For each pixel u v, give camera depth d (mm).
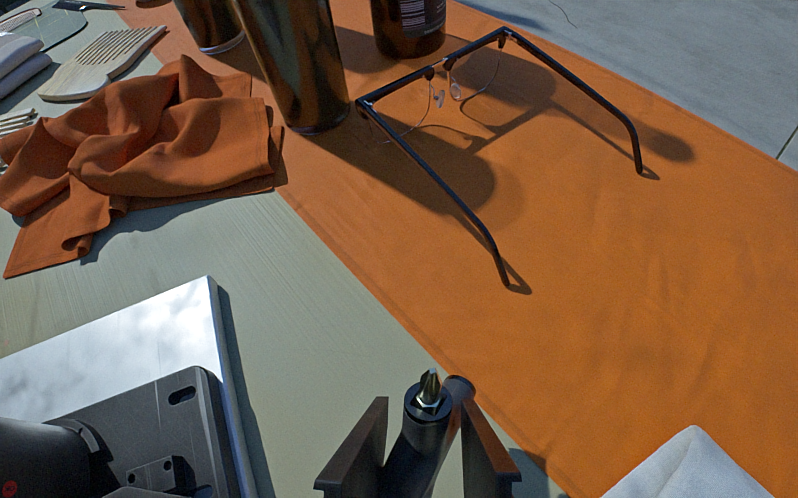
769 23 1556
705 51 1475
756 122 1241
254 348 211
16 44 410
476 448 90
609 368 184
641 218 225
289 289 228
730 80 1368
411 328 207
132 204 278
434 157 267
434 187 253
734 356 178
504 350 195
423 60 328
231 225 257
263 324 218
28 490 123
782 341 178
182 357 199
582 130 267
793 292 190
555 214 233
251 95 330
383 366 199
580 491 158
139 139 304
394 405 188
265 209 261
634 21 1629
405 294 217
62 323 232
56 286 249
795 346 175
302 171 273
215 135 296
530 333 198
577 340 193
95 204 277
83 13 518
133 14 477
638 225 223
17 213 279
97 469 162
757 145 1186
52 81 395
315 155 280
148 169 257
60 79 393
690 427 159
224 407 183
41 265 259
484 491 74
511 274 216
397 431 182
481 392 186
